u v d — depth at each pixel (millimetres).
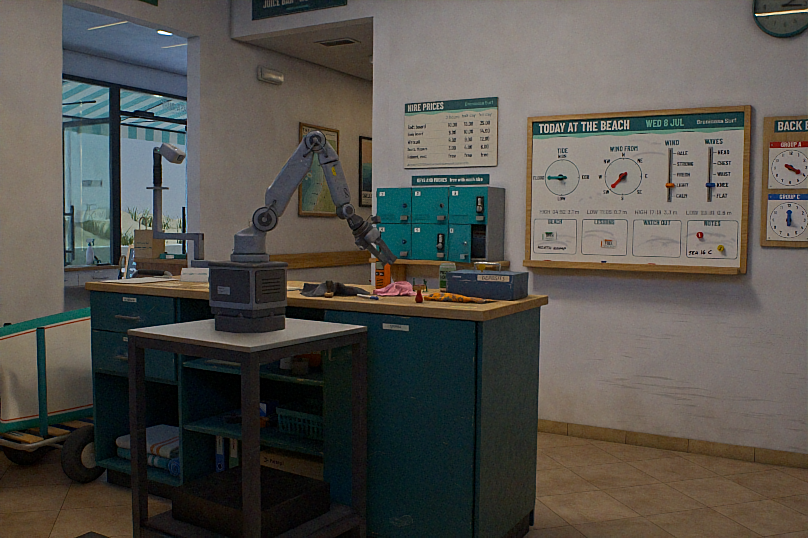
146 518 2432
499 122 4408
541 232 4297
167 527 2385
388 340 2569
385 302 2608
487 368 2462
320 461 2910
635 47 4006
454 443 2466
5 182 3937
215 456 3278
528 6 4284
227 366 3012
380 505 2619
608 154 4088
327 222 6505
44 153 4132
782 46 3655
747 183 3741
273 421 3097
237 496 2396
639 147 4005
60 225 4243
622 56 4042
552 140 4237
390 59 4742
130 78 8009
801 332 3682
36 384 3428
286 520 2368
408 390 2540
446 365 2466
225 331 2373
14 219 3993
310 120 6236
